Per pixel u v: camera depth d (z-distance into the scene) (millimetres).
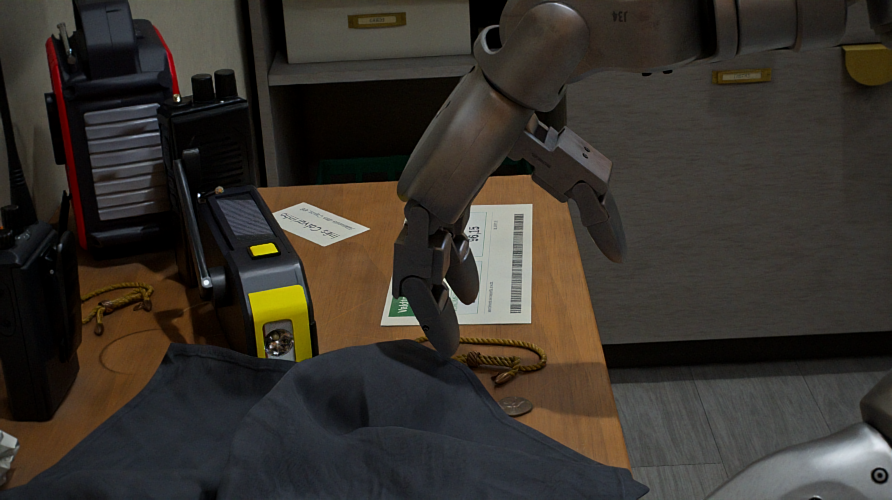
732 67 2249
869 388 2427
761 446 2273
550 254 1029
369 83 2747
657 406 2405
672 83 2259
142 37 1028
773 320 2428
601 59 708
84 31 982
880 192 2337
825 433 2300
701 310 2419
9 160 822
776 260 2383
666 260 2381
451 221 749
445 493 725
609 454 776
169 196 991
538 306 950
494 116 729
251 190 949
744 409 2382
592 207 760
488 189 1155
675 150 2304
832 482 466
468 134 729
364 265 1027
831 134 2296
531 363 877
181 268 1008
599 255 2376
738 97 2269
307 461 741
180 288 1005
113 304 971
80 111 990
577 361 876
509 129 732
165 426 824
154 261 1052
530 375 863
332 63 2313
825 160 2313
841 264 2388
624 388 2467
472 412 808
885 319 2430
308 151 2801
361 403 782
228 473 715
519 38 706
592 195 756
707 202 2340
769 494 471
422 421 786
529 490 720
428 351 836
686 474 2208
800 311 2422
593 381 852
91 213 1022
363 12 2289
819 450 473
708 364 2532
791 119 2285
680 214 2348
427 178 739
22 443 817
